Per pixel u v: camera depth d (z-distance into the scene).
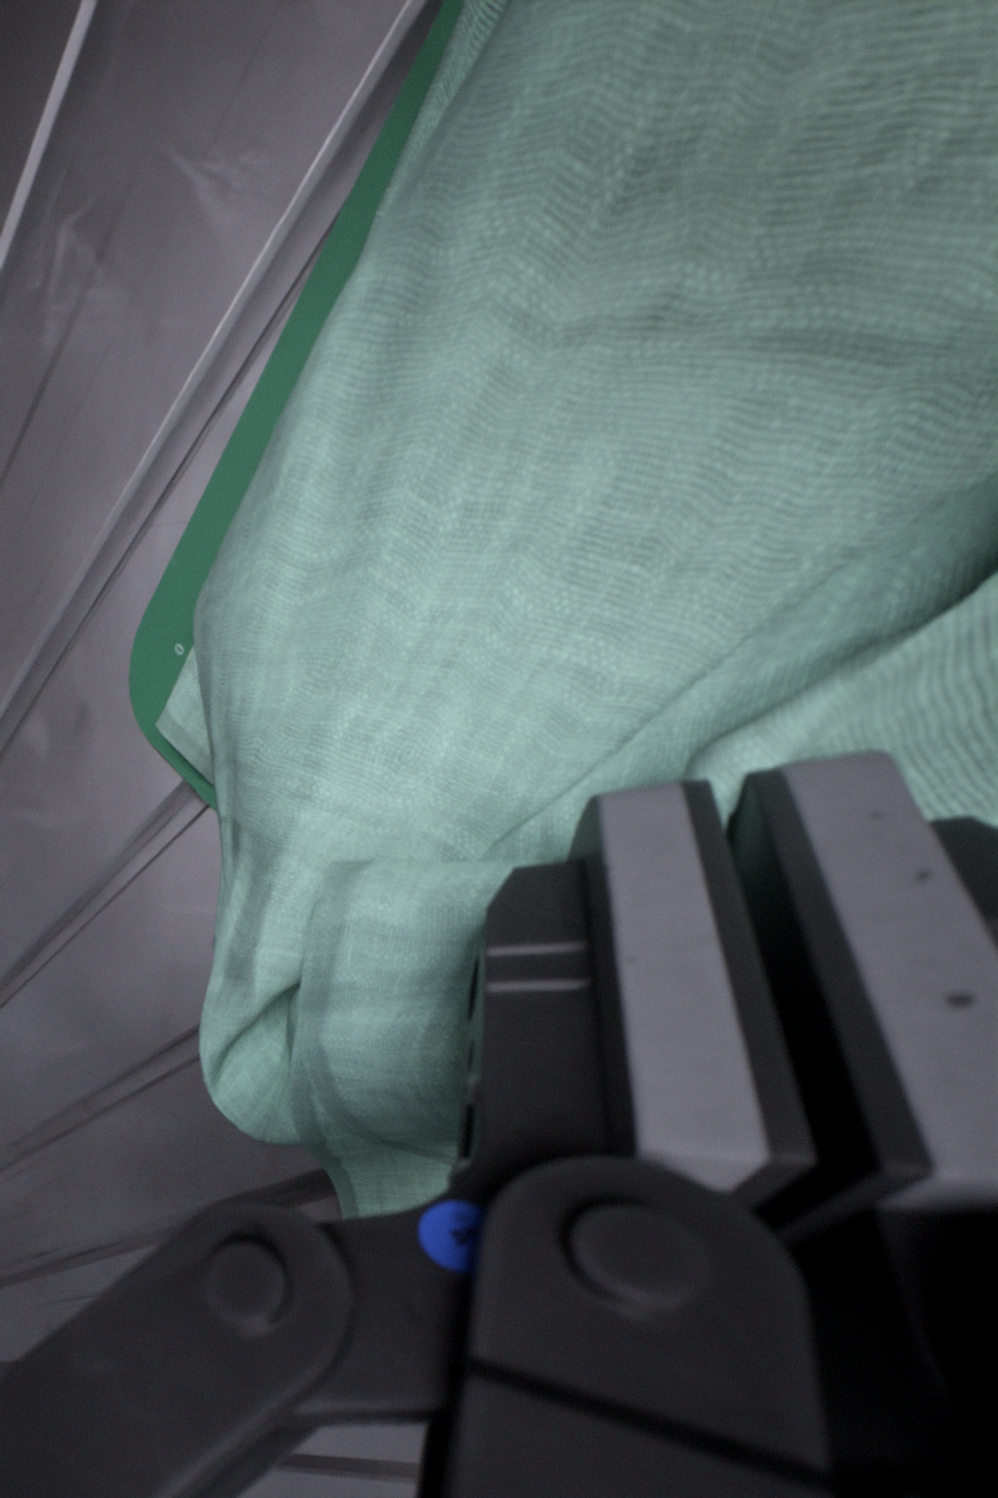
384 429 0.057
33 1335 0.319
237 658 0.076
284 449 0.065
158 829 0.170
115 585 0.141
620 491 0.051
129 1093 0.221
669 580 0.052
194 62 0.100
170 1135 0.202
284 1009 0.121
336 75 0.092
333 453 0.060
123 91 0.106
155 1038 0.189
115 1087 0.224
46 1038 0.218
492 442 0.054
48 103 0.113
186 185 0.106
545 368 0.051
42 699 0.164
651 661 0.054
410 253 0.053
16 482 0.144
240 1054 0.122
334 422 0.060
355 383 0.058
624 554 0.052
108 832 0.169
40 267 0.124
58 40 0.108
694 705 0.051
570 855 0.051
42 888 0.191
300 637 0.068
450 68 0.077
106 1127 0.219
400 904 0.067
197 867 0.158
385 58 0.089
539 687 0.059
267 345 0.109
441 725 0.064
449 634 0.061
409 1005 0.074
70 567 0.145
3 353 0.134
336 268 0.098
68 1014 0.207
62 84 0.111
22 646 0.161
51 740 0.167
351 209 0.095
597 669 0.056
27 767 0.175
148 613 0.136
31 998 0.214
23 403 0.136
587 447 0.051
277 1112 0.115
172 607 0.133
